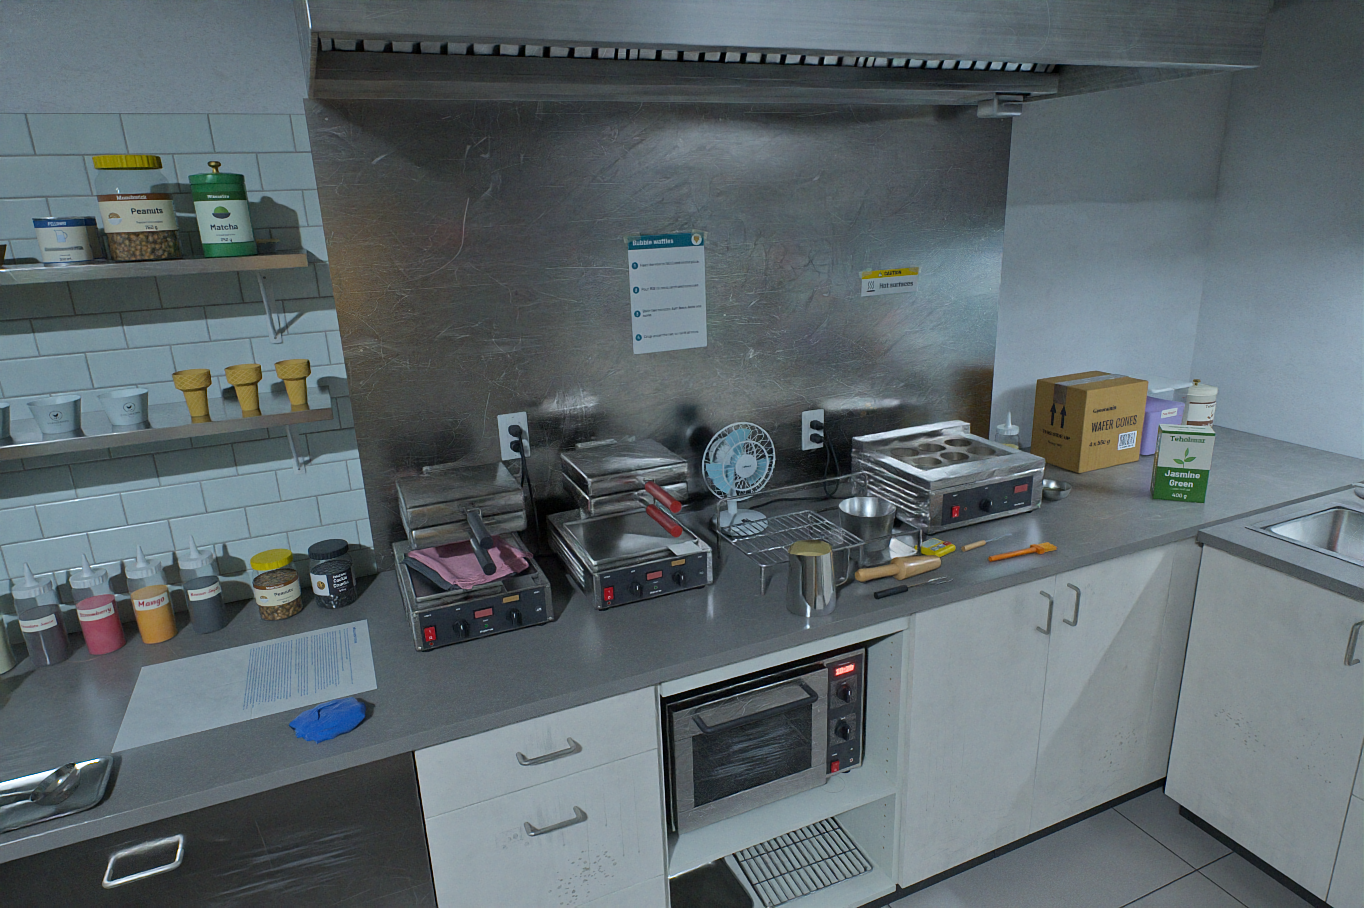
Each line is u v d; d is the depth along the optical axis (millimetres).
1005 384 2702
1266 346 2794
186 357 1744
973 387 2645
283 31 1673
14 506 1688
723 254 2180
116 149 1608
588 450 1951
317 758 1345
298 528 1922
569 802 1583
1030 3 1517
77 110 1574
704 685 1646
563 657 1617
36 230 1430
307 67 1410
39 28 1522
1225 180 2836
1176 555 2153
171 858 1306
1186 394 2714
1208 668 2151
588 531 1960
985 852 2146
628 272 2088
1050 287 2674
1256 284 2794
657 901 1736
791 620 1724
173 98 1628
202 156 1666
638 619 1752
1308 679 1923
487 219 1919
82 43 1552
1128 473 2518
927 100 2297
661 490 1688
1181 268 2897
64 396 1579
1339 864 1921
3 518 1686
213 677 1592
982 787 2073
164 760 1355
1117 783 2308
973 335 2591
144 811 1252
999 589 1886
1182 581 2192
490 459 2067
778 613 1755
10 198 1562
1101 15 1589
